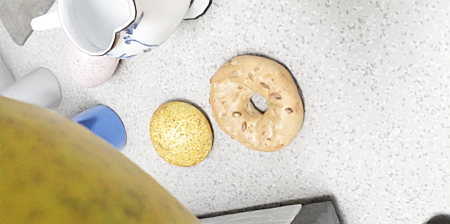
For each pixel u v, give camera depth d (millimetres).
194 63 344
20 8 450
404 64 225
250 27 287
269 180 368
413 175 266
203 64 339
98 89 452
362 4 220
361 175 299
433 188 259
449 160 238
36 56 493
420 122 240
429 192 263
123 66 404
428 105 229
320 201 342
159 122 374
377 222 312
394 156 269
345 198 322
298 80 289
